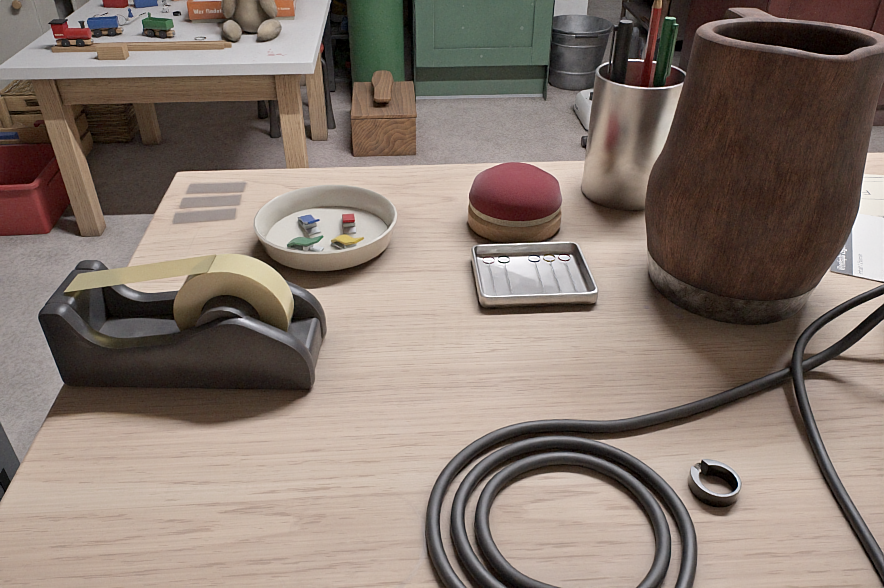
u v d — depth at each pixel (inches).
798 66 15.03
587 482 14.66
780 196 16.45
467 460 14.93
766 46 15.38
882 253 21.83
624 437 15.69
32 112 99.52
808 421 15.64
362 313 19.40
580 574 12.94
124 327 17.46
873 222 23.38
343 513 14.03
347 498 14.33
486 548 13.10
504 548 13.39
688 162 17.51
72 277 16.92
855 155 16.44
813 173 16.17
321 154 100.42
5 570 13.00
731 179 16.74
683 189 17.73
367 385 17.05
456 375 17.34
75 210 79.89
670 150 18.25
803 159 16.01
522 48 112.31
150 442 15.56
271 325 16.70
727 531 13.70
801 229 16.80
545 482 14.66
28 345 65.83
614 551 13.34
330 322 19.07
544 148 102.15
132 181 93.44
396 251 22.01
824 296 20.06
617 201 24.01
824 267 17.98
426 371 17.46
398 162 98.27
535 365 17.65
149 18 77.58
